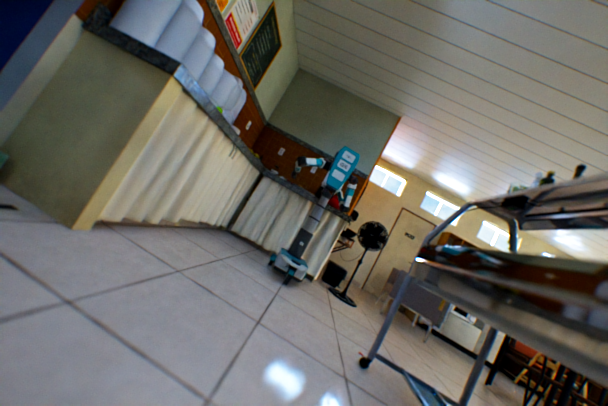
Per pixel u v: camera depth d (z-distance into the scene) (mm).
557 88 1977
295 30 2935
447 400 1201
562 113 2145
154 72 1066
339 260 4714
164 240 1434
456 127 3002
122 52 1089
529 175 3105
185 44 1423
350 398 925
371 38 2469
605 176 697
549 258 601
